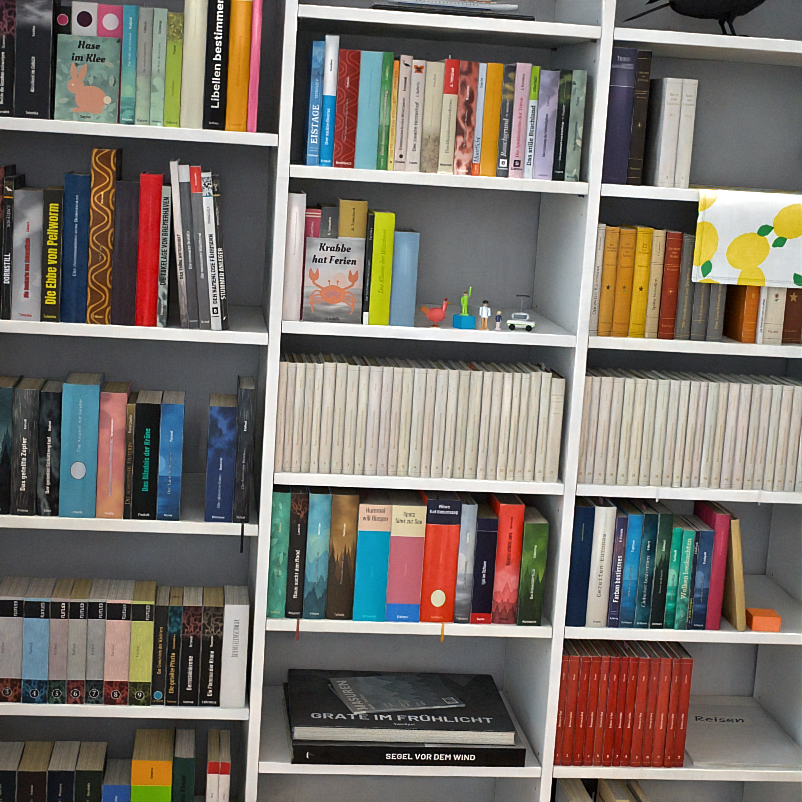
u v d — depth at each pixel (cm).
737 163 311.3
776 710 312.9
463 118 262.7
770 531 320.5
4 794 273.2
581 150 272.8
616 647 287.2
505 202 307.6
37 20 252.8
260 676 273.5
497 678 323.2
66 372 303.7
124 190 258.6
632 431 274.8
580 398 271.6
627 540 277.9
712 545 279.7
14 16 252.5
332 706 287.5
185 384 306.6
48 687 270.6
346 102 260.2
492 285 310.0
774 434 277.5
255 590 272.7
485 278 309.6
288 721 286.5
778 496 278.6
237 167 301.0
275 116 277.4
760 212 269.2
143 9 254.5
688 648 326.7
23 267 259.2
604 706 282.4
